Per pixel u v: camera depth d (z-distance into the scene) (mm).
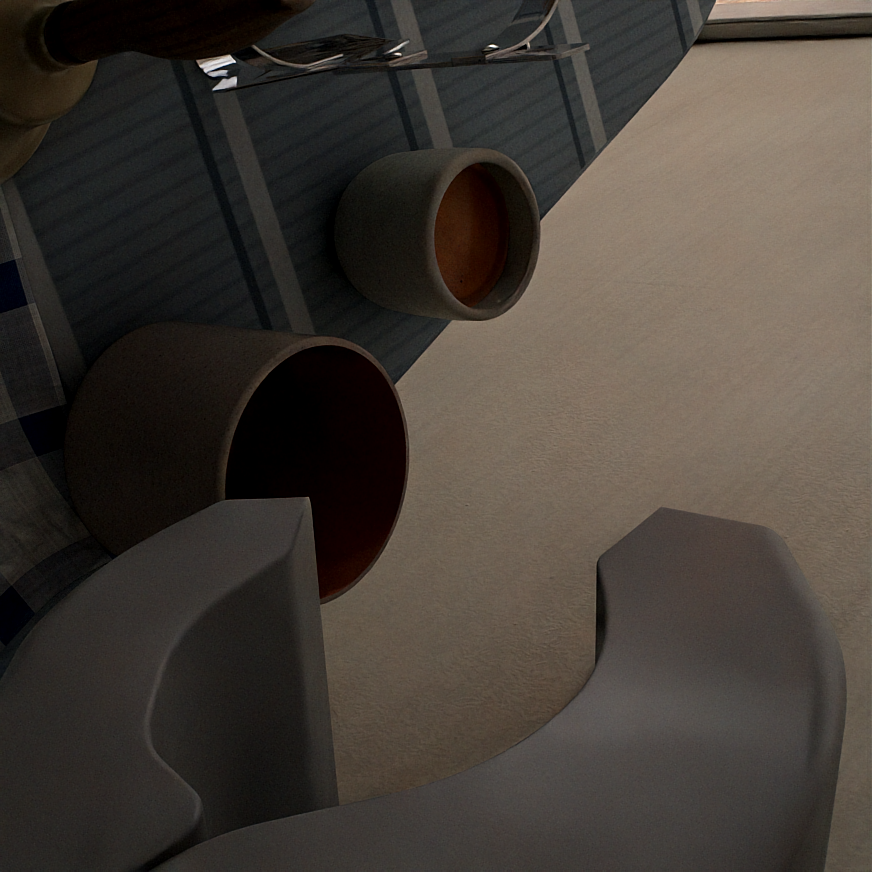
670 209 1039
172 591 163
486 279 545
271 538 181
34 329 461
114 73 474
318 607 206
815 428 705
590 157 649
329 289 551
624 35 658
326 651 644
